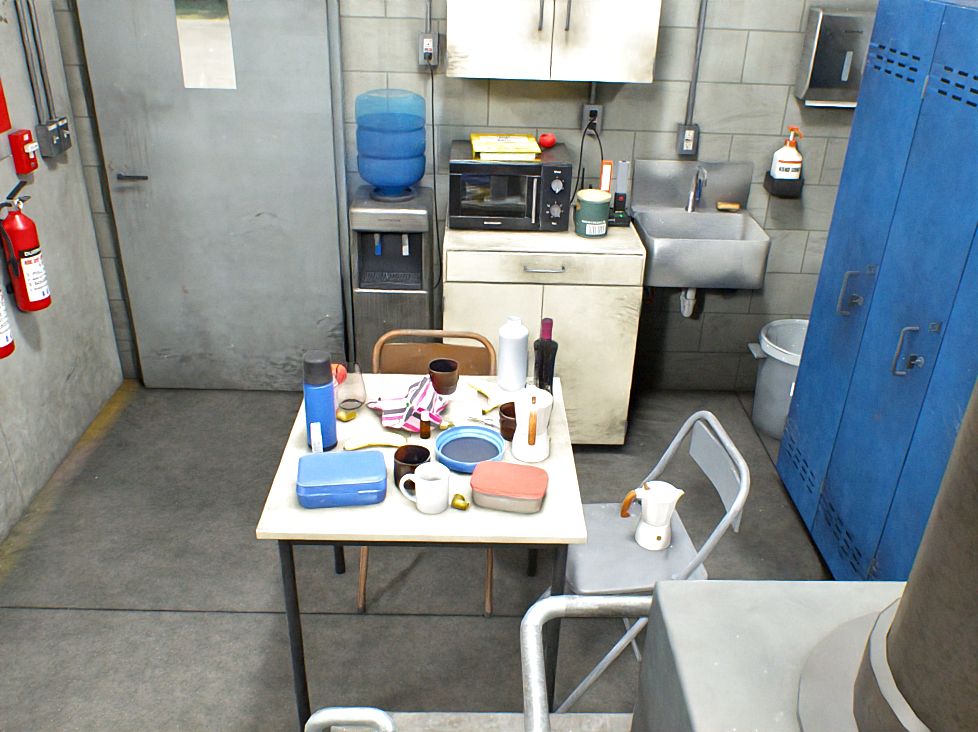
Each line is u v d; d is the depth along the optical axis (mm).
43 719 2295
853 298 2629
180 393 3874
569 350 3291
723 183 3574
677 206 3618
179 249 3581
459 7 2937
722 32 3301
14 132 2937
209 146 3379
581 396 3389
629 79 3060
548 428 2322
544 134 3326
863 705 549
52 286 3255
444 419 2346
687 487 3353
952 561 467
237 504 3166
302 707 2222
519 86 3386
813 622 656
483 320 3225
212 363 3839
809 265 3767
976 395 458
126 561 2869
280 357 3830
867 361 2589
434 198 3597
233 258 3604
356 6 3235
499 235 3232
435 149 3499
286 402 3834
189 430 3603
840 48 3211
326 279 3656
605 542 2342
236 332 3768
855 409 2663
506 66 3032
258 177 3442
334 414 2164
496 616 2702
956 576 464
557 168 3145
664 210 3582
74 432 3465
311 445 2182
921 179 2290
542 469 2040
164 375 3864
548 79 3056
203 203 3489
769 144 3511
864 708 546
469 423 2332
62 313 3341
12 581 2762
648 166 3535
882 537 2469
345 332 3830
